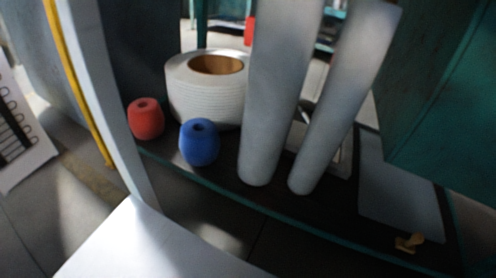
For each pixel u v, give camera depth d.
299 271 0.564
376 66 0.275
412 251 0.405
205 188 0.769
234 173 0.581
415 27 0.319
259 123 0.394
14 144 0.589
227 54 0.798
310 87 1.502
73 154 0.811
